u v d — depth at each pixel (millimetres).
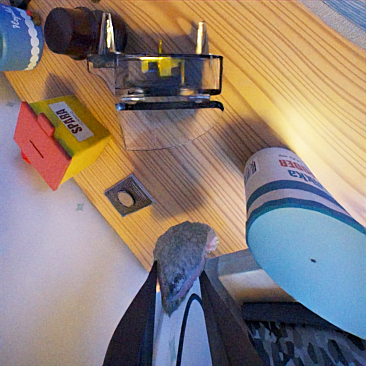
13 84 345
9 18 228
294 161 136
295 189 104
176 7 180
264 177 127
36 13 262
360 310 89
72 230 265
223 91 177
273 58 152
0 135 287
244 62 164
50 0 255
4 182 249
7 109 325
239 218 193
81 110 248
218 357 109
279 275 101
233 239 201
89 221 291
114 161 257
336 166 146
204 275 141
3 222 223
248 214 117
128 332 102
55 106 222
